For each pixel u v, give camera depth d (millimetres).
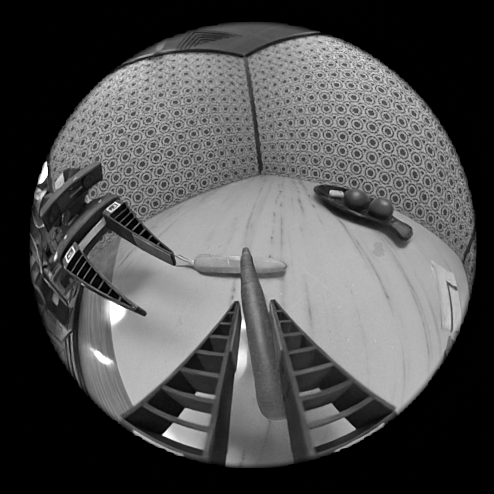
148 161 389
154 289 192
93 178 82
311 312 144
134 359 92
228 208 405
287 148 581
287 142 559
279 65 239
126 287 196
